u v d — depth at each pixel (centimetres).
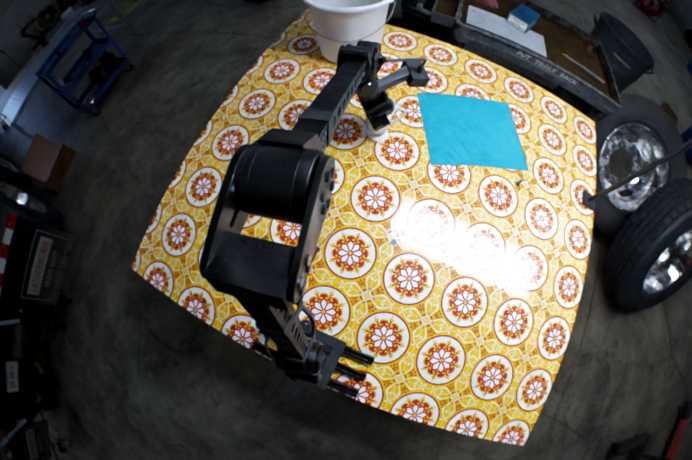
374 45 52.3
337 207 76.2
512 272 71.8
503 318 68.9
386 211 75.9
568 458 119.3
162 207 76.8
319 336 66.0
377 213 75.7
